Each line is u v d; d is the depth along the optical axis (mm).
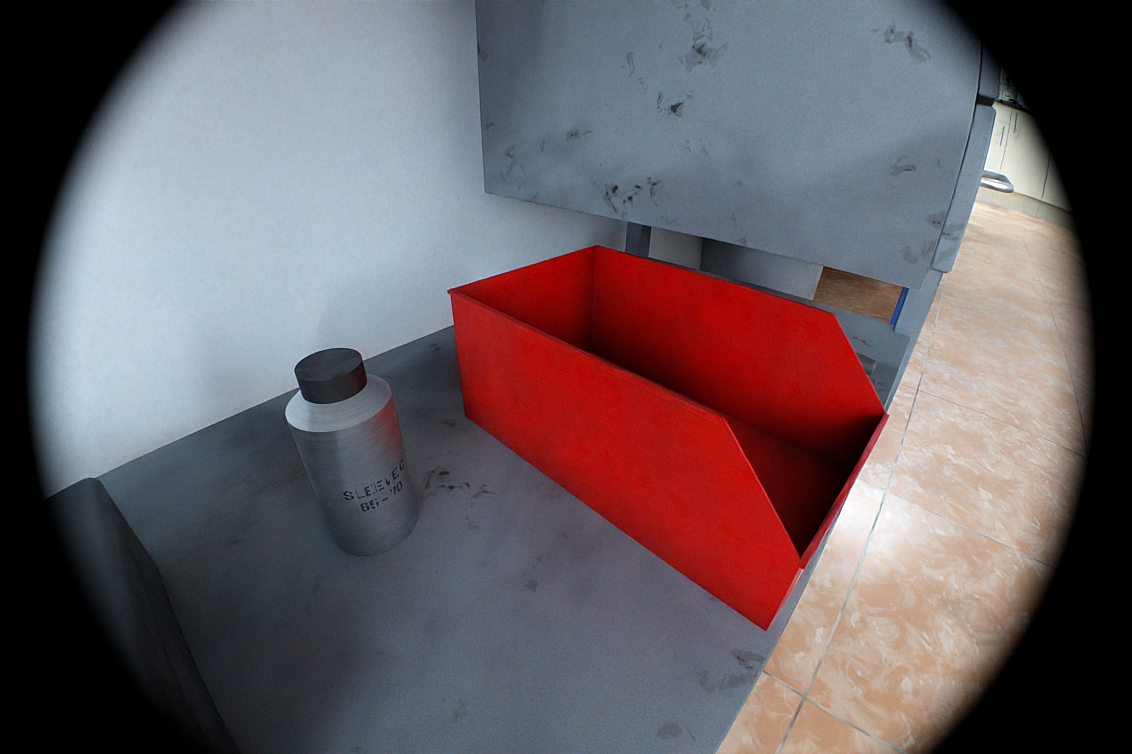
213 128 424
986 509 662
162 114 383
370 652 289
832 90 316
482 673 281
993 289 1555
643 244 983
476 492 416
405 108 572
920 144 292
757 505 272
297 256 540
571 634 305
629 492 355
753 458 453
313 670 275
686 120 401
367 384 318
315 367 301
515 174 564
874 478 734
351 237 583
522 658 290
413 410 521
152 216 411
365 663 282
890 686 449
